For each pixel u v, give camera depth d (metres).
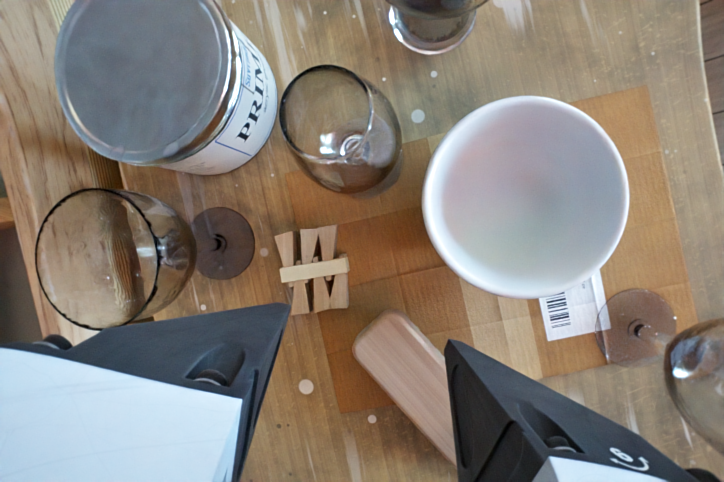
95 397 0.059
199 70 0.264
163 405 0.061
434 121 0.345
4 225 0.383
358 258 0.356
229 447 0.063
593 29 0.325
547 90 0.333
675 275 0.324
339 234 0.357
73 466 0.050
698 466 0.333
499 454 0.086
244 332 0.098
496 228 0.331
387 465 0.366
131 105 0.272
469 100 0.341
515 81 0.336
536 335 0.340
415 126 0.347
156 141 0.271
